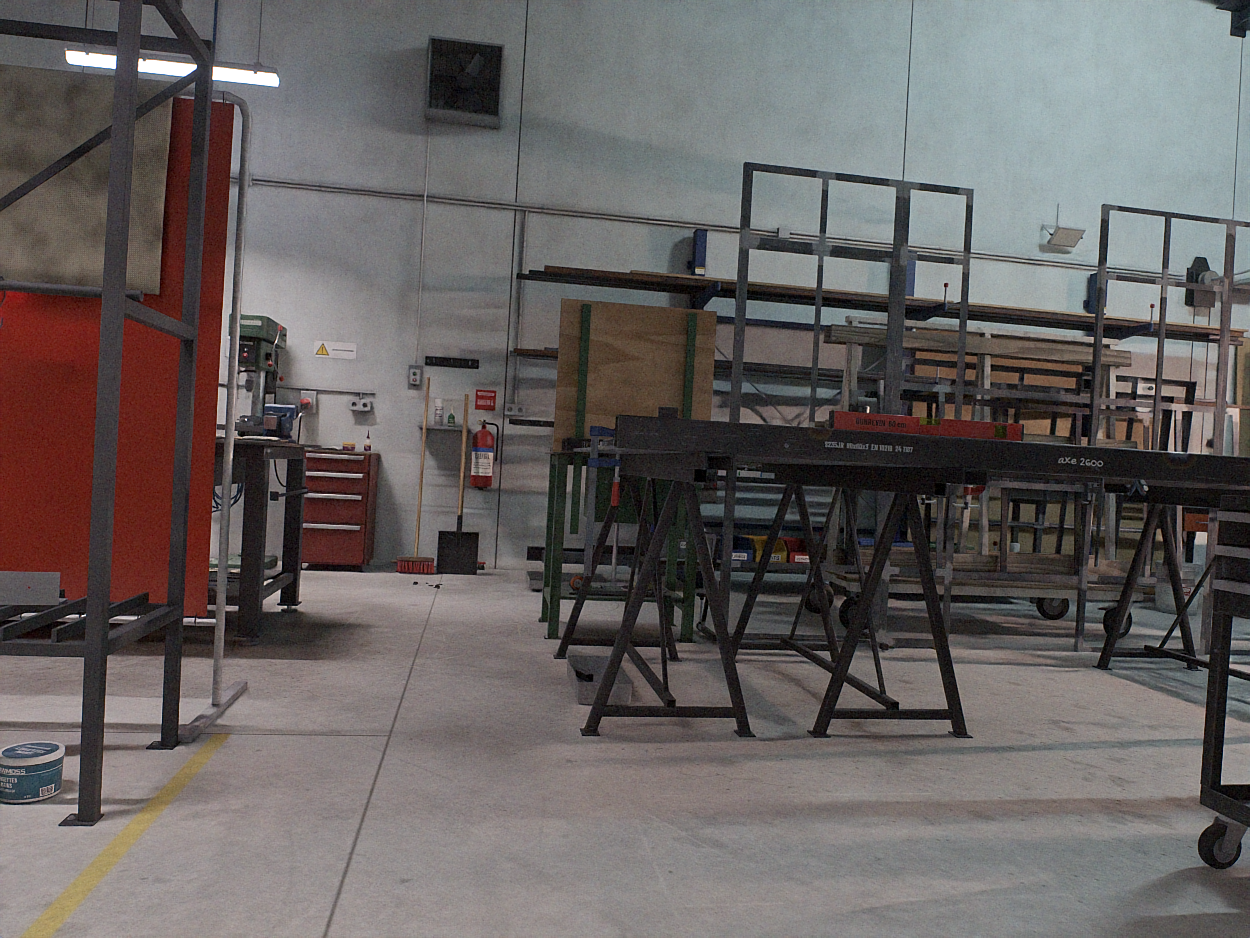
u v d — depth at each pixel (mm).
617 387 4221
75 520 2677
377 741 2574
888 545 2902
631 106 6776
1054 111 7340
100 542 1896
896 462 2536
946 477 2599
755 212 6949
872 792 2387
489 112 6596
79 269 2634
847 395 5169
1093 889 1869
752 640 4457
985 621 5502
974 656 4360
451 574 6266
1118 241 7459
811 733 2888
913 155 7149
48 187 2615
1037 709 3380
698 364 4281
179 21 2143
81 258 2635
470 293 6614
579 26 6700
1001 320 6985
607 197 6762
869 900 1771
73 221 2628
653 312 4241
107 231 1885
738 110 6911
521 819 2077
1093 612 6180
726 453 2457
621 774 2419
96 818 1917
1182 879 1939
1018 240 7311
